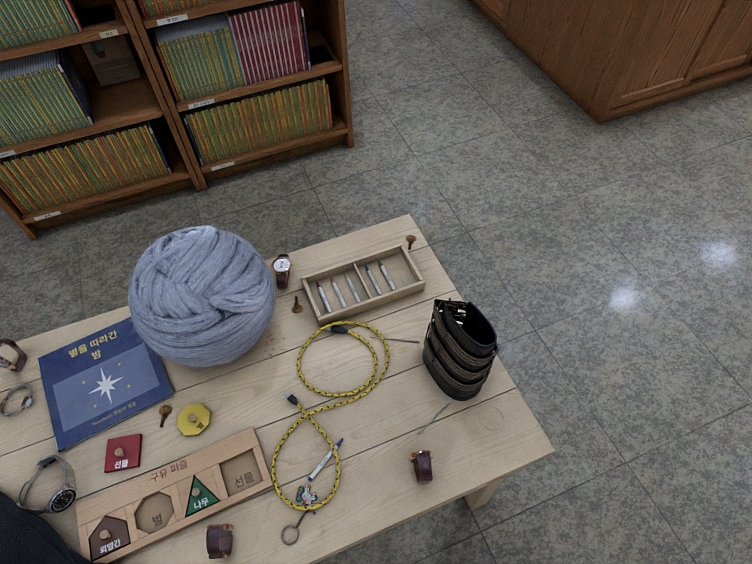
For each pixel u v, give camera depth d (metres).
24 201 1.802
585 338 1.607
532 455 0.895
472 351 0.807
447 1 2.831
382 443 0.916
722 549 1.262
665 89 2.194
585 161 2.068
